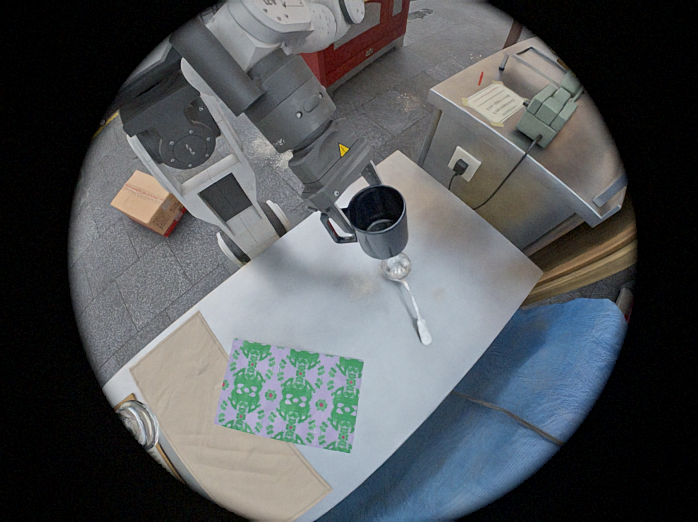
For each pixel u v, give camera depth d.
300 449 0.428
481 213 0.805
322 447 0.429
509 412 0.405
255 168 1.598
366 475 0.412
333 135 0.283
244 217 0.628
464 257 0.572
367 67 2.022
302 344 0.501
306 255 0.574
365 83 1.931
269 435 0.435
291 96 0.231
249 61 0.210
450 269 0.561
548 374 0.426
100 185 1.584
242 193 0.593
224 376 0.474
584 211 0.517
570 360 0.407
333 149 0.289
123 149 1.712
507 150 0.586
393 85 1.923
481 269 0.561
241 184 0.520
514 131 0.581
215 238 1.409
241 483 0.400
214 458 0.415
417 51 2.139
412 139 1.691
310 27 0.248
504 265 0.564
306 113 0.243
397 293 0.541
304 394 0.464
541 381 0.428
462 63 2.080
